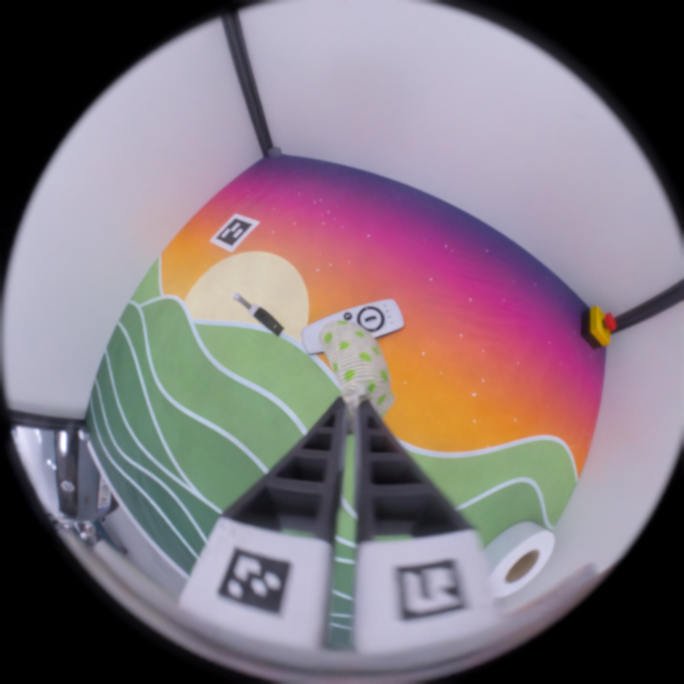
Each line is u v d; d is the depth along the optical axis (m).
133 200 0.237
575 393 0.268
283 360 0.304
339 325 0.120
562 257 0.295
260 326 0.319
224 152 0.360
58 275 0.136
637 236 0.106
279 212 0.388
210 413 0.283
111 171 0.146
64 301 0.169
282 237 0.367
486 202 0.330
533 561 0.144
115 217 0.219
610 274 0.213
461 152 0.266
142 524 0.207
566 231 0.245
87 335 0.255
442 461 0.258
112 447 0.255
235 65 0.160
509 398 0.277
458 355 0.299
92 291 0.239
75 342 0.222
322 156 0.433
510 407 0.273
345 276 0.338
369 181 0.410
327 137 0.369
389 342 0.307
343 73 0.194
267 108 0.316
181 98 0.152
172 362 0.307
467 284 0.331
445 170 0.322
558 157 0.147
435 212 0.379
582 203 0.175
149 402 0.287
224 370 0.302
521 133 0.161
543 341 0.300
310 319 0.320
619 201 0.103
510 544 0.173
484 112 0.168
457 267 0.341
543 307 0.318
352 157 0.402
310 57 0.162
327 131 0.351
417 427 0.274
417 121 0.250
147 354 0.312
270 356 0.306
